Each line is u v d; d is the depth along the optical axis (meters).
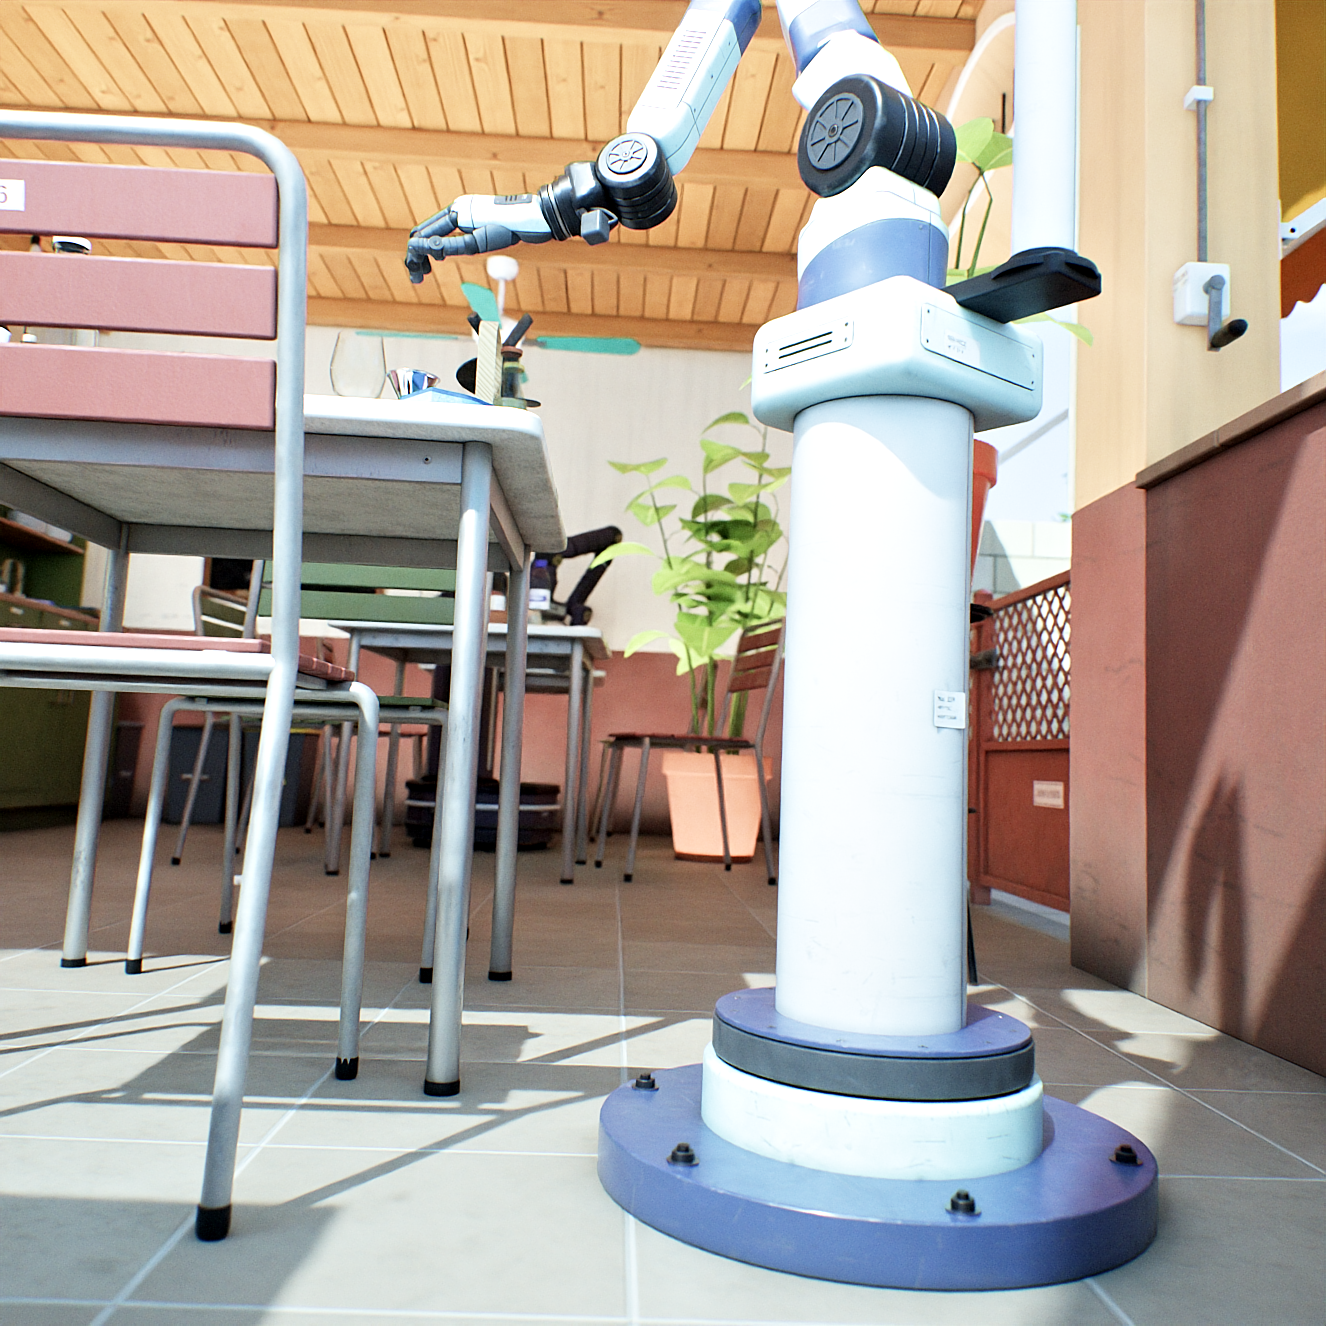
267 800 0.969
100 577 6.032
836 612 1.087
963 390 1.091
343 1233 0.918
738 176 4.269
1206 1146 1.244
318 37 3.721
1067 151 1.050
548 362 6.254
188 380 0.979
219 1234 0.891
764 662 3.930
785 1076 1.001
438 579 2.447
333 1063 1.411
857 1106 0.967
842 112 1.184
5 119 0.952
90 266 0.968
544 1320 0.791
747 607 4.624
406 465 1.388
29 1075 1.306
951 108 3.681
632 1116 1.087
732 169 4.271
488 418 1.330
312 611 2.413
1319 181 3.313
